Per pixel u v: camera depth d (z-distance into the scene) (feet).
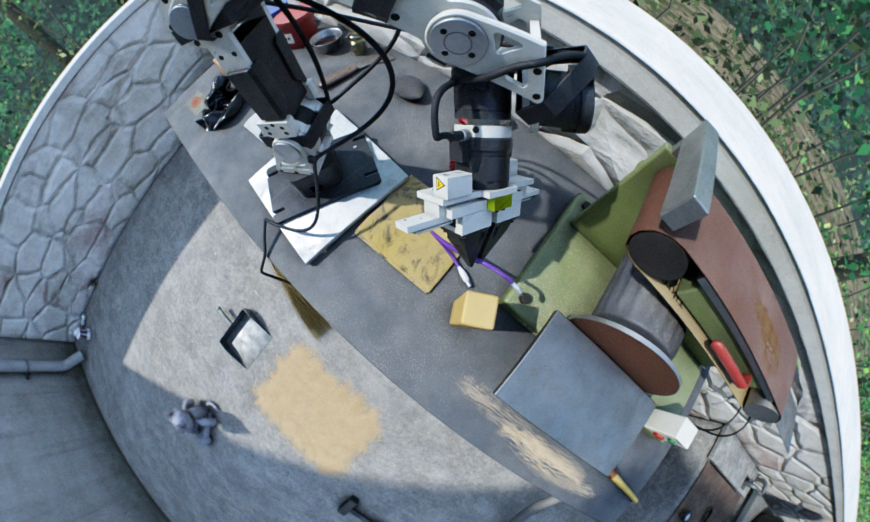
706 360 1.195
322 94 1.836
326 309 1.508
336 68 1.902
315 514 3.332
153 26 2.260
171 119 1.856
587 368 1.075
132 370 3.678
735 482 1.763
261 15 0.592
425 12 0.461
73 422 2.299
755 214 0.783
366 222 1.595
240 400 3.734
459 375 1.444
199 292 4.097
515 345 1.478
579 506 1.240
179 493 3.138
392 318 1.504
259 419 3.682
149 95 3.230
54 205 2.201
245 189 1.664
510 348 1.475
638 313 0.940
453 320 1.291
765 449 1.469
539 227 1.622
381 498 3.461
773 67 1.175
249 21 0.602
